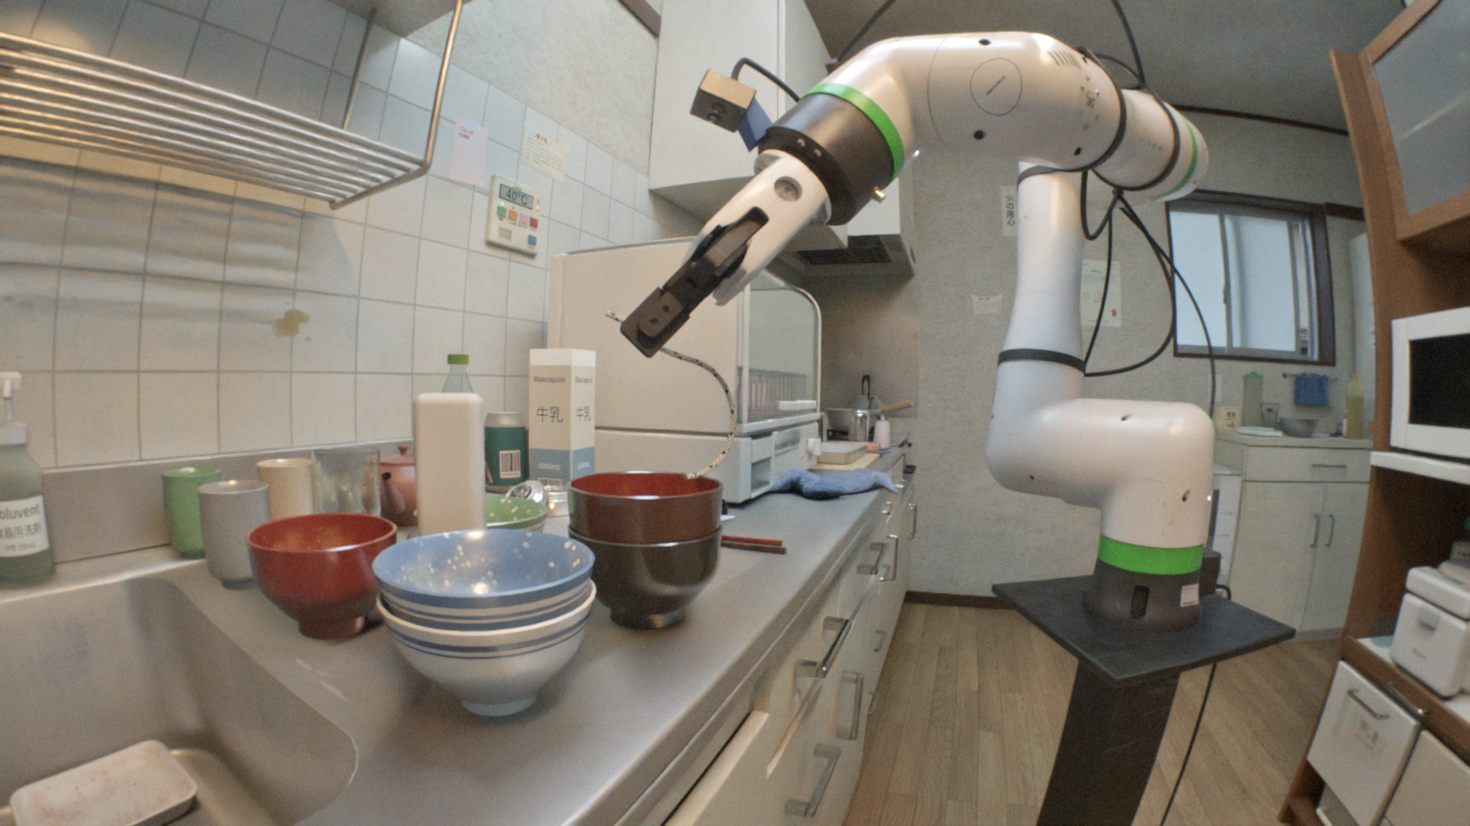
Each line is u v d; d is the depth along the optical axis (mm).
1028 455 662
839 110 395
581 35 1038
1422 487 659
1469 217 444
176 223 395
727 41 1262
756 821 452
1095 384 2256
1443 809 297
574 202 1081
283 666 249
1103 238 2209
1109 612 550
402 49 641
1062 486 627
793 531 670
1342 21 1010
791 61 1266
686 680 308
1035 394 673
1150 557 522
